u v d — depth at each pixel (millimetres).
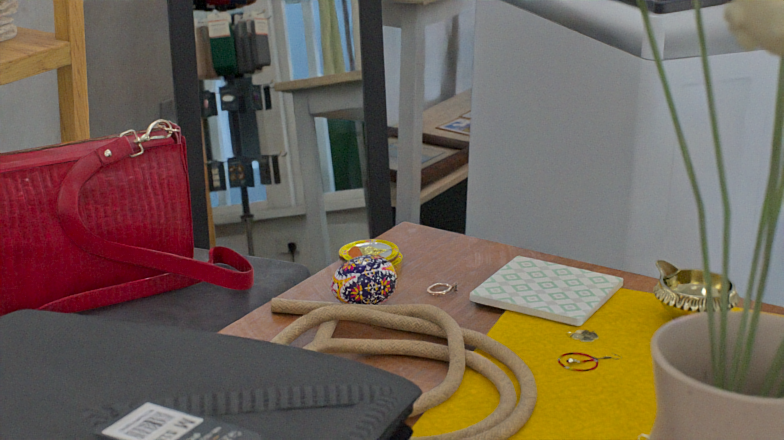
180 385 904
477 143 2993
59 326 983
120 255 1520
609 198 2587
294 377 915
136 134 1532
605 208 2602
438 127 4035
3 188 1467
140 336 971
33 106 2913
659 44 2425
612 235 2594
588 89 2601
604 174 2591
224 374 917
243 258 1608
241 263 1614
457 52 4462
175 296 1559
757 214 2640
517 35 2795
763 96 2555
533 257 1362
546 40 2704
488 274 1322
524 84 2795
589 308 1230
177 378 912
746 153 2581
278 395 888
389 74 4126
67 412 869
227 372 920
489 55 2901
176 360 936
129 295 1542
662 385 709
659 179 2515
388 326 1204
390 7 3358
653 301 1269
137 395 893
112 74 3101
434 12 3403
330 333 1180
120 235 1529
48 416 864
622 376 1135
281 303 1228
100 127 3101
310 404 886
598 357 1165
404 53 3369
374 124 2955
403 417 916
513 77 2829
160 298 1553
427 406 1070
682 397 694
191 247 1595
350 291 1223
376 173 2973
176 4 2773
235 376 915
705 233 718
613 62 2520
